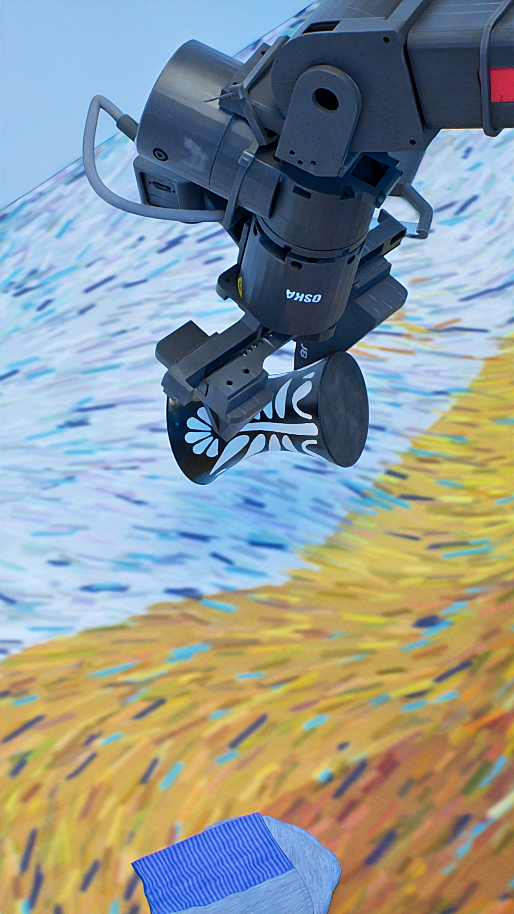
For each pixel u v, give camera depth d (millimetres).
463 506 1289
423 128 963
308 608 1228
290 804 1125
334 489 1301
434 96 949
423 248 1476
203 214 1065
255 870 1089
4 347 1401
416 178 1537
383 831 1112
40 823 1117
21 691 1184
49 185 1533
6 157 1490
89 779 1138
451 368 1383
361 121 971
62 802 1127
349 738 1158
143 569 1252
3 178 1497
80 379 1377
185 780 1137
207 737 1159
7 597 1236
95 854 1102
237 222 1101
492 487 1301
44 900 1082
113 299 1437
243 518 1283
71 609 1229
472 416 1349
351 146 982
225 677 1190
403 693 1181
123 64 1550
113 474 1312
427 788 1133
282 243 1045
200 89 1020
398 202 1516
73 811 1123
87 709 1174
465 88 940
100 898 1082
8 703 1177
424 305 1431
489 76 930
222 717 1169
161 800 1128
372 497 1295
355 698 1179
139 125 1031
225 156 1020
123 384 1373
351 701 1177
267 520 1281
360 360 1389
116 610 1228
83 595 1237
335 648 1206
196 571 1251
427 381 1374
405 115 958
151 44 1566
